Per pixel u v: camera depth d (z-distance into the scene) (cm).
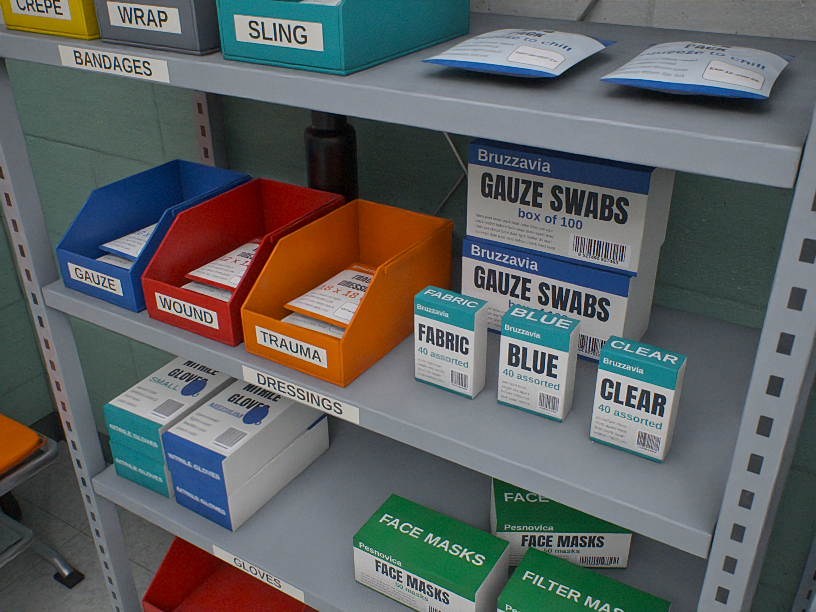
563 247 91.2
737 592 71.6
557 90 68.1
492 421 85.6
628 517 74.9
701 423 84.9
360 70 75.1
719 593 72.7
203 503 121.2
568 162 86.5
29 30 94.3
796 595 111.7
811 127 52.8
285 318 99.3
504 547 105.5
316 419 132.5
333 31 71.8
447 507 124.2
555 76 66.1
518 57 68.9
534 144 64.0
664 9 93.8
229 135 139.9
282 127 132.7
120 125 154.3
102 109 155.2
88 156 163.8
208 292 105.1
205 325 100.2
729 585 71.8
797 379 60.4
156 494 127.5
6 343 201.0
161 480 125.4
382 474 131.1
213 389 129.1
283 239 98.3
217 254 113.7
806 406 99.6
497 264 96.8
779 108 62.5
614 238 87.5
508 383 86.4
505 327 83.4
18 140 105.8
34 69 161.1
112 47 86.2
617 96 66.2
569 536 110.3
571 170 86.8
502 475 81.3
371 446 137.4
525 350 83.4
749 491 66.7
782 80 70.3
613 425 80.2
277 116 132.3
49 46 90.8
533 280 95.0
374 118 71.2
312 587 110.8
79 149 164.6
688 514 73.1
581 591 99.0
